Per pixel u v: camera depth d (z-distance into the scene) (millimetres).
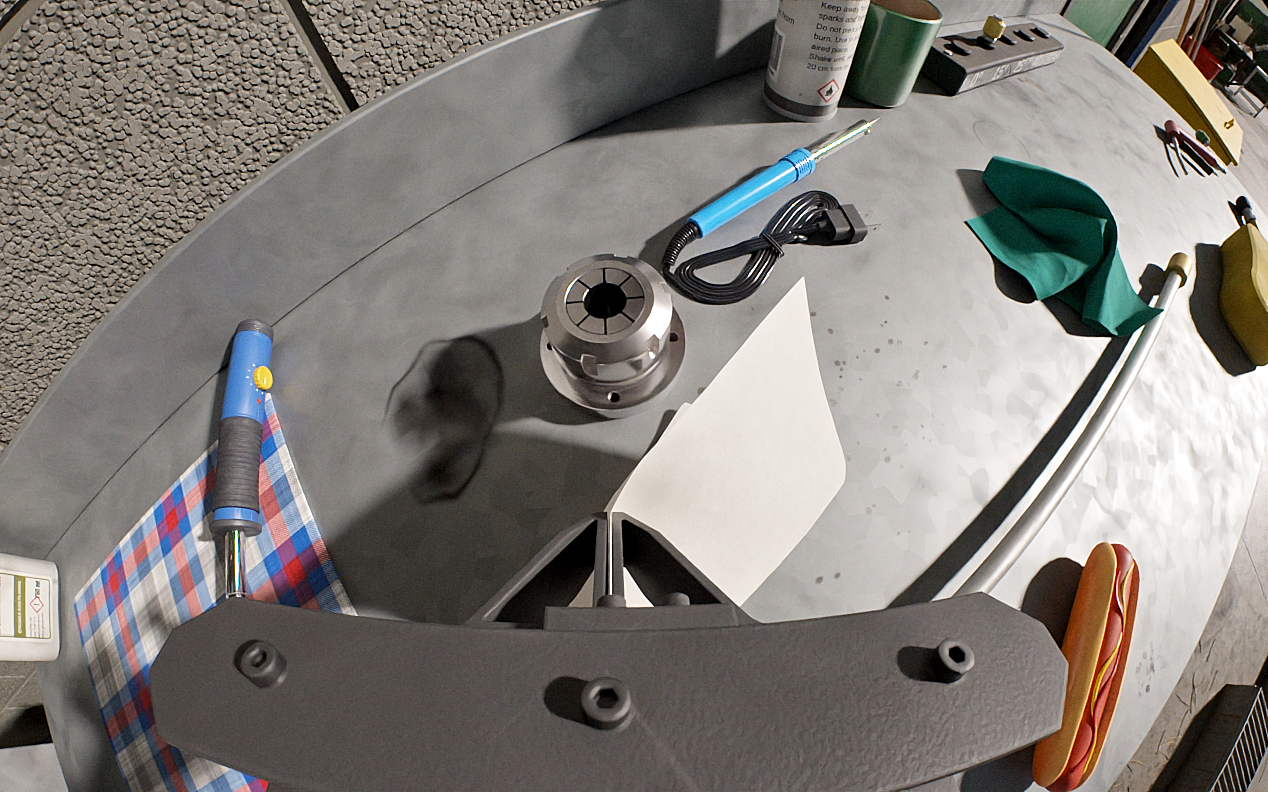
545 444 246
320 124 248
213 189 228
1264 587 759
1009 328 252
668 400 250
